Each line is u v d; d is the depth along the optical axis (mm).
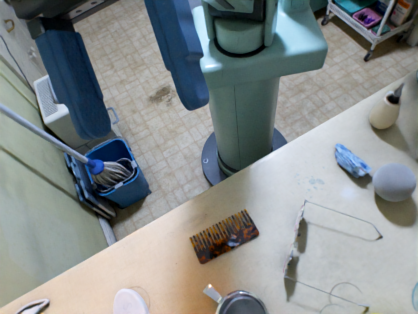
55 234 973
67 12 194
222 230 543
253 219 548
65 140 1441
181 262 530
